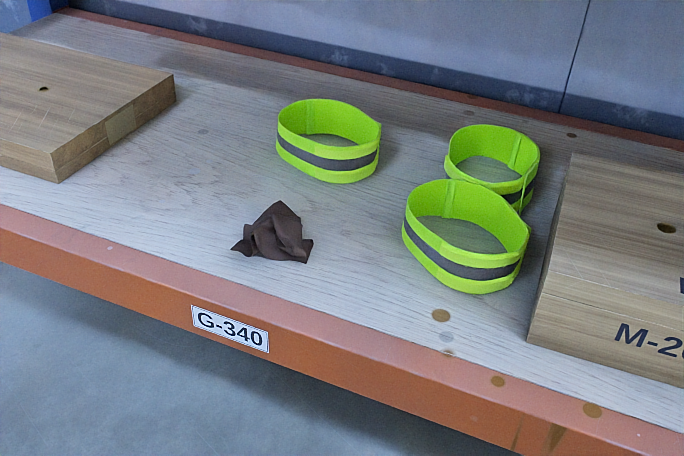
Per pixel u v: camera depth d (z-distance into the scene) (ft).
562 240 1.655
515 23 2.683
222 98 2.748
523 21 2.665
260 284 1.856
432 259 1.882
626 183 1.879
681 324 1.511
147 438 1.969
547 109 2.834
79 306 2.392
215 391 2.116
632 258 1.610
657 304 1.504
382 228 2.086
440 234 2.073
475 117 2.707
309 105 2.449
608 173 1.917
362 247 2.006
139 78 2.582
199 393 2.108
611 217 1.743
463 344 1.707
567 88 2.749
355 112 2.407
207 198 2.176
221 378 2.159
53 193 2.162
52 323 2.321
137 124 2.506
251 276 1.881
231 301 1.796
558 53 2.682
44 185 2.196
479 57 2.824
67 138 2.200
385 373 1.669
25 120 2.284
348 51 3.059
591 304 1.571
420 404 1.683
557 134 2.621
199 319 1.859
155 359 2.211
